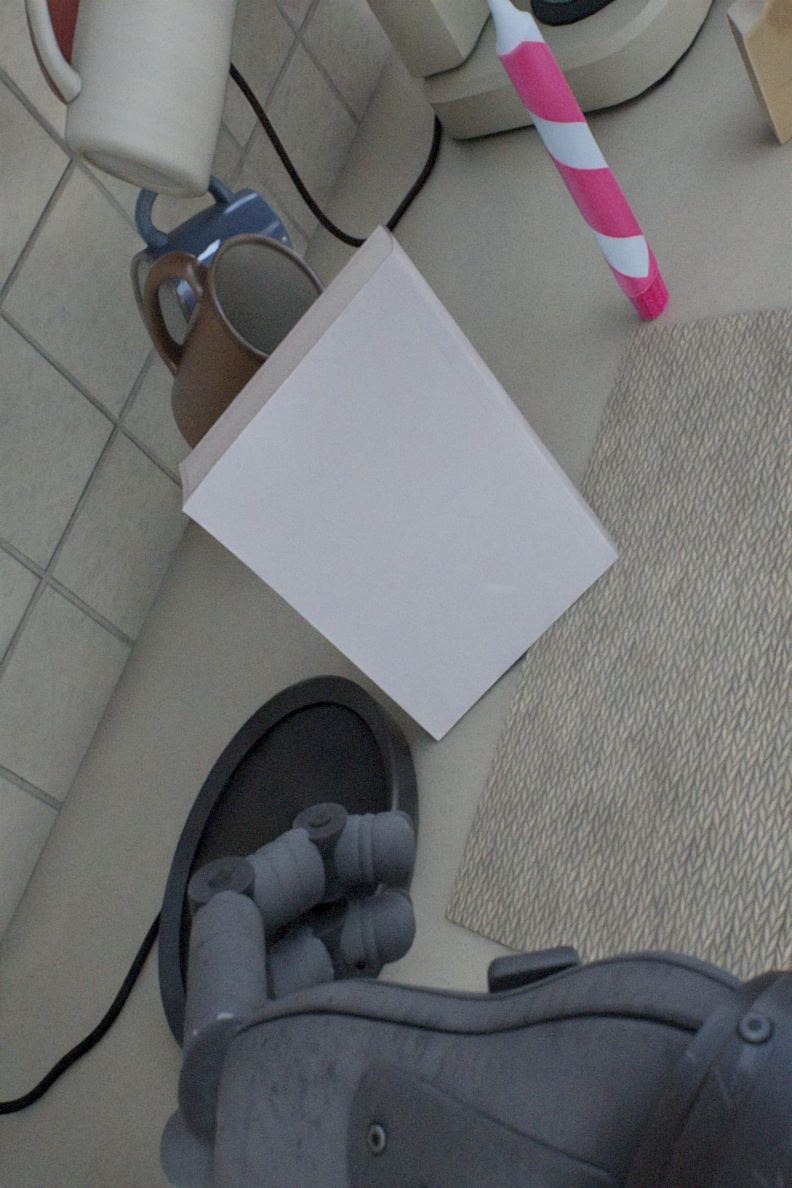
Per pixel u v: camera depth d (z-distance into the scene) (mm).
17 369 731
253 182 869
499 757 513
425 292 419
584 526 501
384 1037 142
